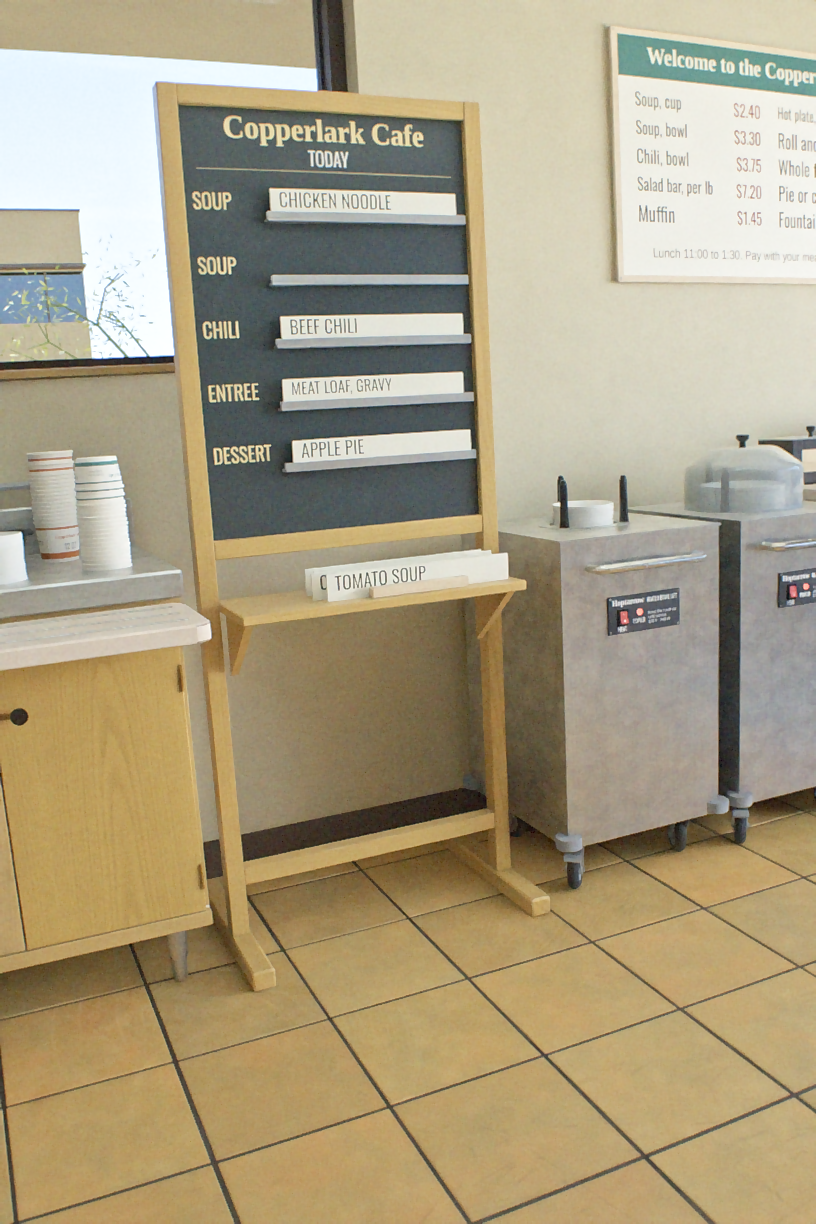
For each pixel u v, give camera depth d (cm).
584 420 299.3
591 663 242.1
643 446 308.8
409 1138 169.3
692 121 297.0
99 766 201.1
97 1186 160.9
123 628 176.4
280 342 214.5
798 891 246.3
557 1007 204.6
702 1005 201.9
